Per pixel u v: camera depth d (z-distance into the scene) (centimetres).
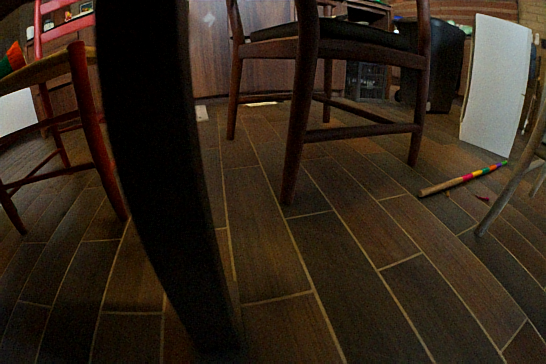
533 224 38.8
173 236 17.3
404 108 163.1
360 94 179.1
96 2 9.4
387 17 154.6
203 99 168.3
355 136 57.7
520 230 38.6
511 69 63.5
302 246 46.3
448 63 131.1
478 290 29.0
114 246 45.4
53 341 22.2
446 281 33.3
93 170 80.9
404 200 57.7
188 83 15.5
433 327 26.1
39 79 42.3
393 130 62.4
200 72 152.3
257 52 66.1
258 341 28.9
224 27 139.4
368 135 59.5
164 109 13.5
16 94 127.4
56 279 34.3
